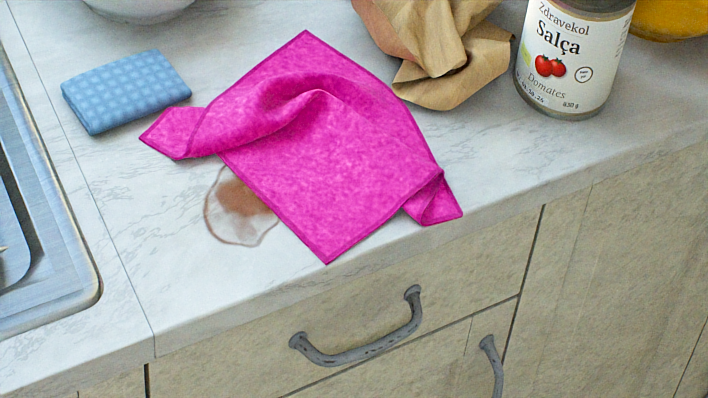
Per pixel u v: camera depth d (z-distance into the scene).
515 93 1.163
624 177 1.200
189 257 0.989
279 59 1.158
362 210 1.039
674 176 1.255
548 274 1.245
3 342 0.916
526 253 1.194
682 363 1.587
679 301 1.471
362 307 1.103
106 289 0.958
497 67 1.117
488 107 1.146
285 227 1.020
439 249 1.108
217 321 0.964
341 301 1.079
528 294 1.250
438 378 1.277
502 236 1.151
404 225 1.035
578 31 1.076
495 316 1.243
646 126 1.150
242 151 1.071
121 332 0.932
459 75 1.114
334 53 1.172
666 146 1.158
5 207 1.010
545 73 1.120
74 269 0.965
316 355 1.065
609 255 1.291
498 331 1.267
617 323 1.409
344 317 1.098
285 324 1.056
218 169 1.058
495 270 1.184
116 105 1.076
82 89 1.084
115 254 0.983
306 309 1.058
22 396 0.898
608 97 1.167
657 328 1.485
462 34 1.135
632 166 1.149
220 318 0.964
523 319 1.279
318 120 1.096
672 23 1.170
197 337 0.964
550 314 1.304
